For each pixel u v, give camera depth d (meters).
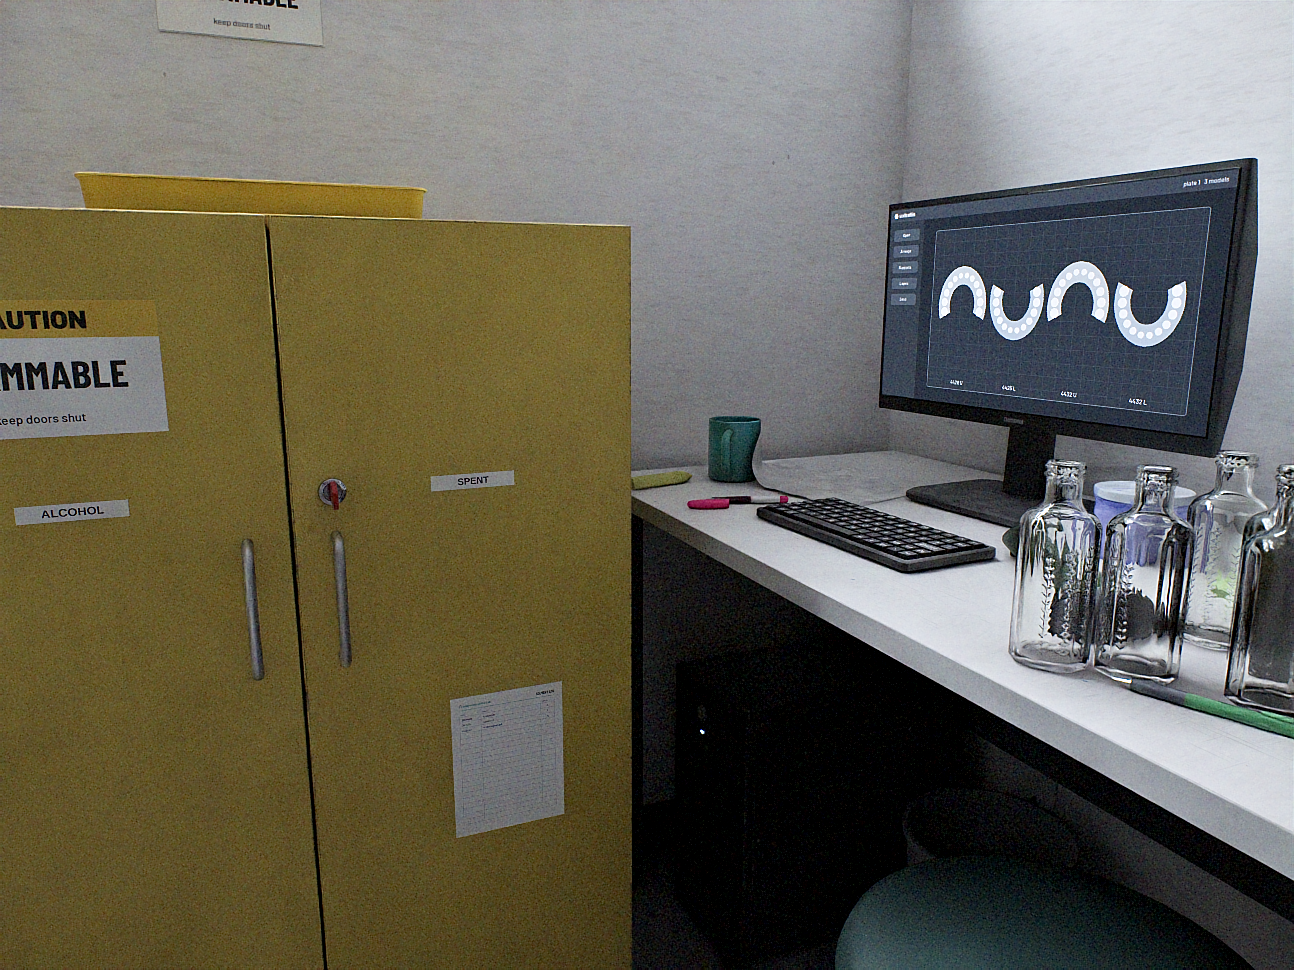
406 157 1.306
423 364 0.925
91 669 0.858
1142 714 0.622
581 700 1.067
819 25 1.519
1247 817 0.506
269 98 1.226
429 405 0.935
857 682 1.396
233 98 1.209
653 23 1.410
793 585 0.926
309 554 0.916
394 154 1.299
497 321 0.946
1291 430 1.057
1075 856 1.253
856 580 0.918
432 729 1.002
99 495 0.834
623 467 1.033
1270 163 1.055
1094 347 1.093
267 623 0.913
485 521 0.981
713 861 1.408
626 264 0.990
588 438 1.010
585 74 1.384
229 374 0.857
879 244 1.644
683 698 1.457
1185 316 0.992
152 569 0.863
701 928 1.462
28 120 1.128
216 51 1.192
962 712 1.469
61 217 0.784
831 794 1.389
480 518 0.979
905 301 1.367
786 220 1.562
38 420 0.804
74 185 1.159
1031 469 1.218
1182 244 0.988
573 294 0.973
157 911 0.923
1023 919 0.813
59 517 0.824
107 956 0.912
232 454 0.871
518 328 0.956
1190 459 1.174
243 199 0.928
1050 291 1.141
